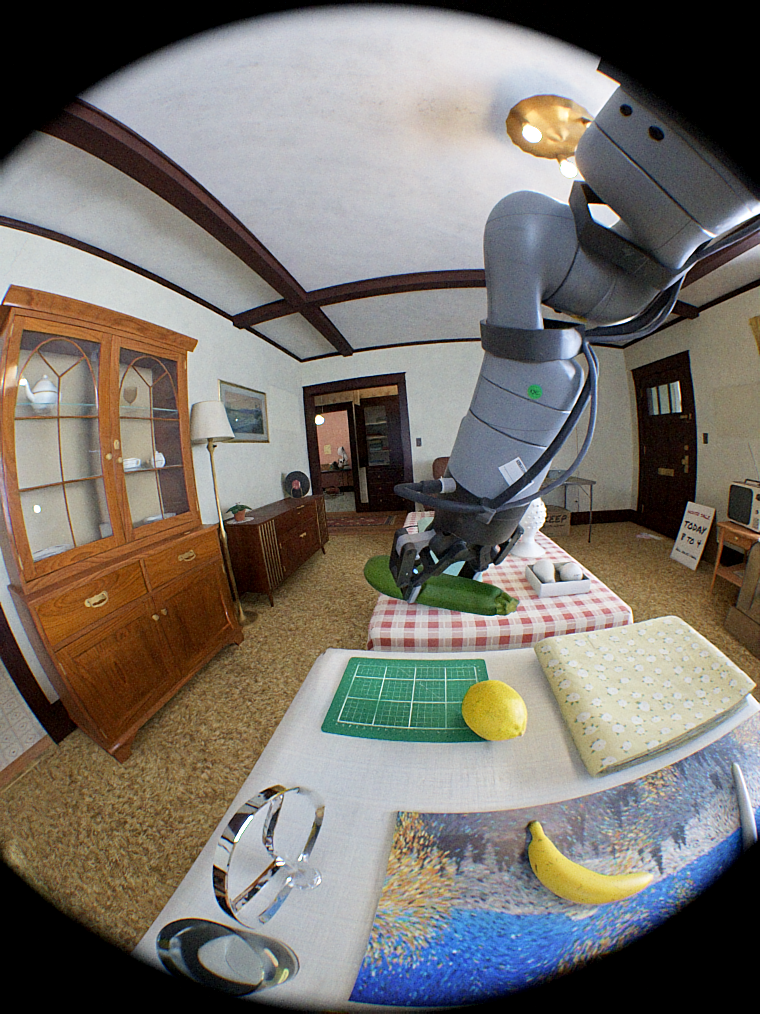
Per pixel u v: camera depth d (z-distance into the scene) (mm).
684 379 1838
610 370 2974
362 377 3667
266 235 1258
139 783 596
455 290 2154
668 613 1275
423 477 3818
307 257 1578
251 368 2637
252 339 2609
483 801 202
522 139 423
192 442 1750
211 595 1486
